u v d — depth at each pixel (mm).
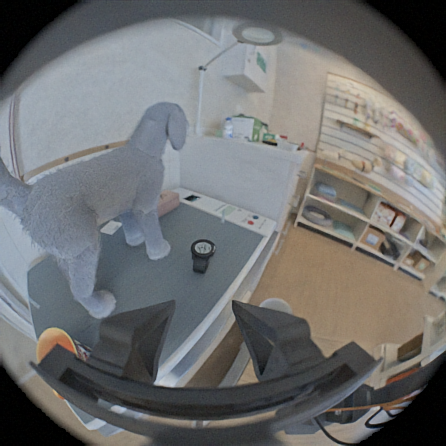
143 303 236
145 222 266
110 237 371
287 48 882
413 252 926
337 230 1381
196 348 214
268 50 850
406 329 354
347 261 1164
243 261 357
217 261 351
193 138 607
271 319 70
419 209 759
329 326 658
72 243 128
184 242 395
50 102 133
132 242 350
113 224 418
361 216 1146
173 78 442
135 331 51
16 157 105
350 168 1256
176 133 261
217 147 570
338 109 1026
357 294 830
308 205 1759
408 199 860
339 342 275
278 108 1415
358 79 670
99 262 291
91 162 163
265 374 54
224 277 313
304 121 1337
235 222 499
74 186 133
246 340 87
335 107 1034
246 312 92
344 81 787
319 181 1554
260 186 550
